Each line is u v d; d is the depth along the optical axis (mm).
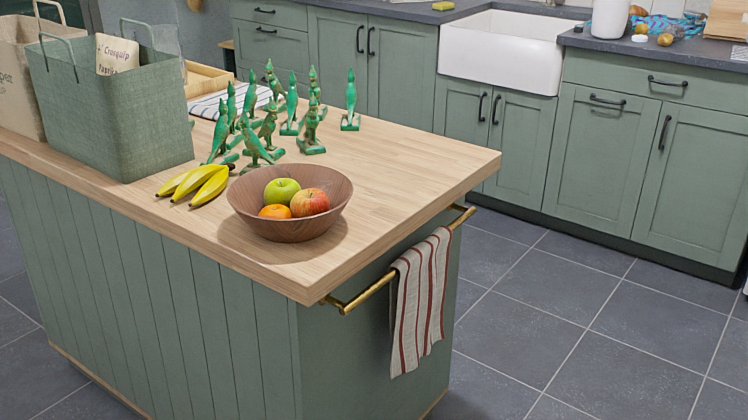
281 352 1219
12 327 2279
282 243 1135
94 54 1539
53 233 1685
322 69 3344
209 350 1399
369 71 3146
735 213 2352
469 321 2325
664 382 2059
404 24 2915
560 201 2783
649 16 2764
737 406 1971
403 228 1223
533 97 2664
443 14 2799
